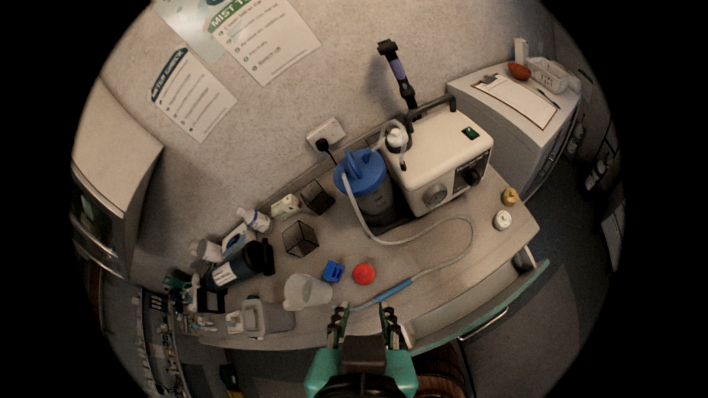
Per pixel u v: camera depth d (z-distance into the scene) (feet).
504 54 1.257
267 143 1.730
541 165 1.510
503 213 1.013
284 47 1.037
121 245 0.600
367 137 2.026
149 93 0.635
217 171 1.716
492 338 2.042
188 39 0.537
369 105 1.758
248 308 1.257
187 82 0.853
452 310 1.299
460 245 1.176
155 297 3.348
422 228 1.398
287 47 1.046
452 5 0.777
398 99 1.777
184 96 0.932
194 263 2.857
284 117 1.579
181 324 3.133
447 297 1.041
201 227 2.257
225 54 0.865
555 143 1.137
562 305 1.117
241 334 1.652
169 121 1.003
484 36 1.071
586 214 1.336
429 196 1.065
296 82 1.343
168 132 1.073
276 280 1.831
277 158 1.920
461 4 0.730
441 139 1.060
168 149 1.195
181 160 1.379
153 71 0.511
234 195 2.078
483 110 1.342
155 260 2.352
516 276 1.083
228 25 0.655
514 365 1.206
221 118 1.301
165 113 0.913
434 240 1.302
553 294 1.505
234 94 1.195
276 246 2.082
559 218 2.117
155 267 2.536
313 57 1.199
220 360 3.845
